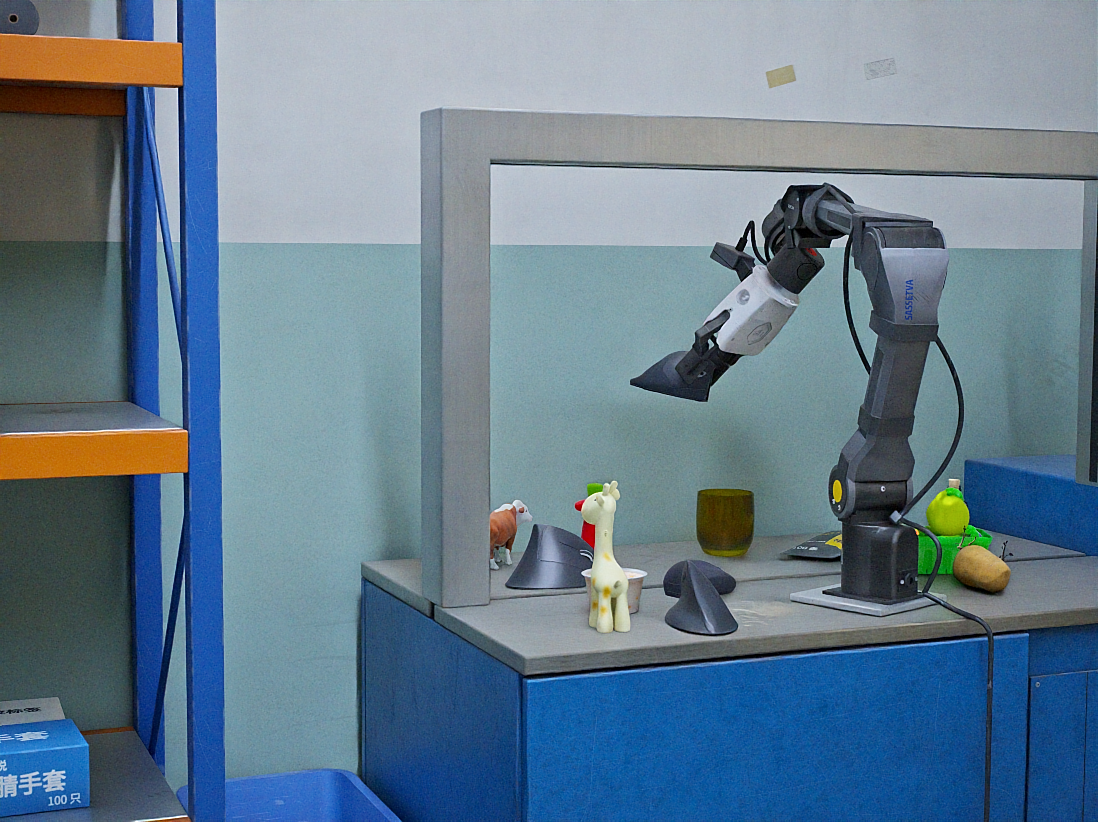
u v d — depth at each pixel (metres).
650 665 1.824
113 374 2.203
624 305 2.462
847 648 1.908
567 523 2.456
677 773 1.832
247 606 2.292
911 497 2.014
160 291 2.216
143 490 2.190
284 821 2.300
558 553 2.138
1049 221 2.724
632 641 1.828
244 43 2.231
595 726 1.791
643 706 1.811
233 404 2.263
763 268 2.275
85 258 2.178
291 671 2.321
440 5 2.325
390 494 2.354
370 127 2.302
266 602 2.301
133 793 1.956
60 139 2.155
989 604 2.034
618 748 1.804
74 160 2.164
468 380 1.985
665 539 2.516
